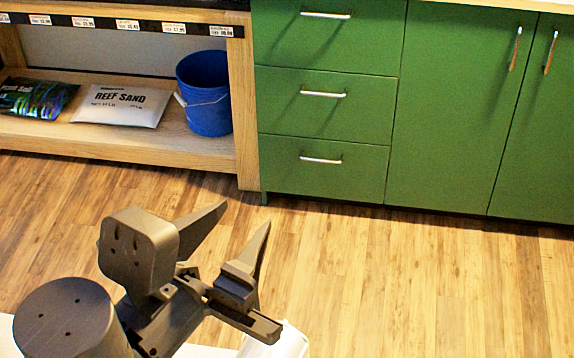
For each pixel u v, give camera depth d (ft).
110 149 8.157
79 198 8.019
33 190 8.132
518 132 6.457
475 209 7.261
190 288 1.584
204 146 8.012
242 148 7.598
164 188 8.119
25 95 8.517
